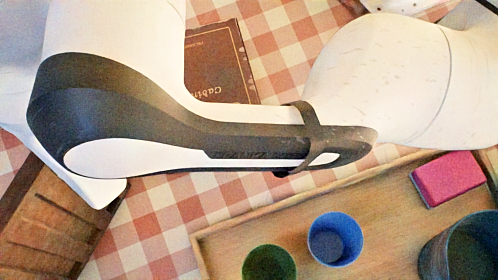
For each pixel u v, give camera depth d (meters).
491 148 1.015
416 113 0.529
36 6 0.443
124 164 0.421
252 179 1.001
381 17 0.537
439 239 0.851
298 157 0.480
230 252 0.967
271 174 1.003
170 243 0.976
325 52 0.542
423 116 0.534
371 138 0.501
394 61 0.512
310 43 1.058
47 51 0.427
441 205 0.986
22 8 0.434
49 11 0.448
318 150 0.474
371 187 0.992
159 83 0.416
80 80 0.394
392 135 0.543
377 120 0.502
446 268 0.793
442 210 0.984
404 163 0.982
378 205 0.986
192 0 1.075
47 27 0.442
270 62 1.049
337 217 0.902
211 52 1.029
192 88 1.014
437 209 0.985
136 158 0.418
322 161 0.505
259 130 0.450
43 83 0.406
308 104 0.476
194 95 1.011
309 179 1.001
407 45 0.521
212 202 0.991
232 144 0.443
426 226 0.978
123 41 0.413
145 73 0.410
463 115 0.545
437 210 0.984
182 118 0.419
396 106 0.512
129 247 0.974
